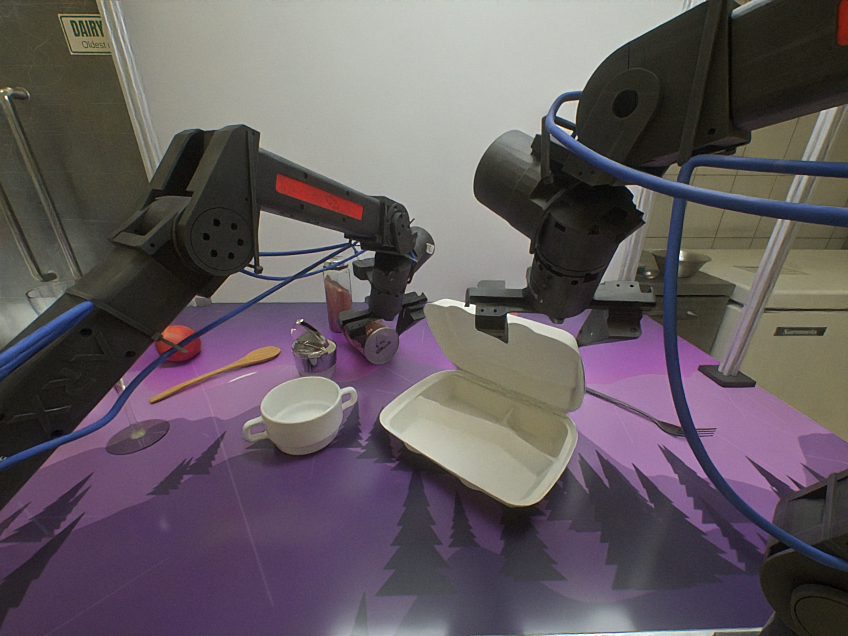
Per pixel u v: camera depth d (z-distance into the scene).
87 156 0.899
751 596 0.310
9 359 0.168
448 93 0.797
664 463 0.451
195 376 0.634
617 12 0.745
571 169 0.209
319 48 0.757
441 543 0.353
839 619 0.165
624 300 0.311
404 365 0.674
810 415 1.301
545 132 0.221
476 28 0.750
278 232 0.911
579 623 0.291
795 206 0.104
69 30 0.794
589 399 0.576
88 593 0.310
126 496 0.401
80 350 0.221
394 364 0.677
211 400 0.569
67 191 0.933
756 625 0.290
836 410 1.292
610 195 0.233
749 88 0.153
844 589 0.168
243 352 0.718
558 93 0.802
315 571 0.328
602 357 0.706
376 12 0.735
